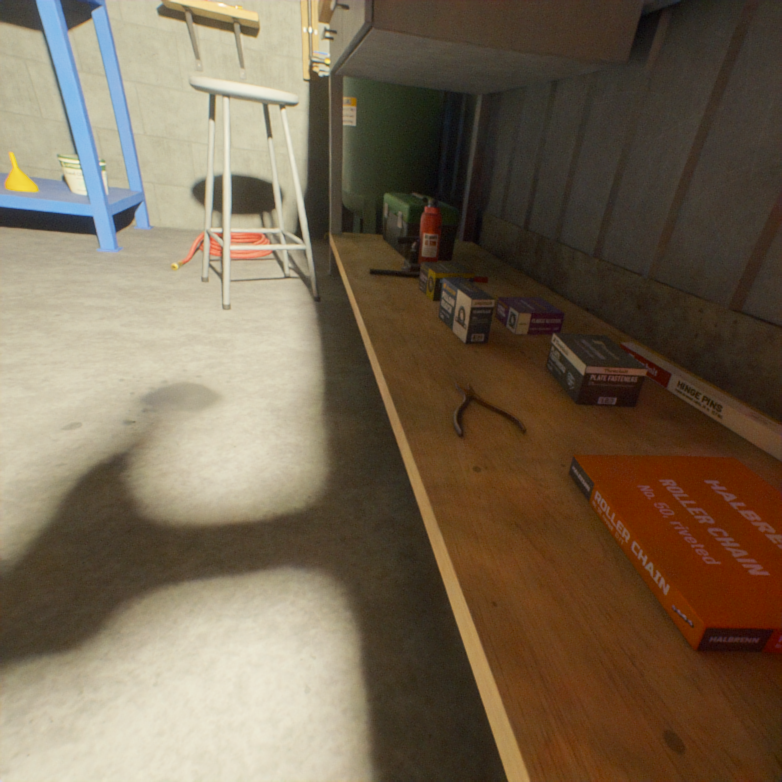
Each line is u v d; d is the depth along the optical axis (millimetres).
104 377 1106
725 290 969
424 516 581
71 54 1809
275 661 560
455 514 544
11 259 1800
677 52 1098
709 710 388
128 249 2114
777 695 408
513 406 791
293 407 1060
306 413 1043
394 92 2064
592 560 505
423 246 1547
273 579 655
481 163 2046
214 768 474
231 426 973
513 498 580
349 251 1753
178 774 470
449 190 2605
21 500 757
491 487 594
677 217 1081
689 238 1050
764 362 882
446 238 1726
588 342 888
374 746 496
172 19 2270
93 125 2367
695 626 426
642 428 767
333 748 492
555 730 359
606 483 575
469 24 1010
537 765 339
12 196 1922
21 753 484
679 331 1055
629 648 423
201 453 886
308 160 2611
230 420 992
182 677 541
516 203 1827
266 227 2707
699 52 1044
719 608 434
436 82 1676
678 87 1090
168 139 2444
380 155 2166
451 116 2561
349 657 570
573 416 780
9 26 2192
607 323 1284
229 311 1565
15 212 2453
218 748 487
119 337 1304
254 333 1420
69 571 651
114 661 553
